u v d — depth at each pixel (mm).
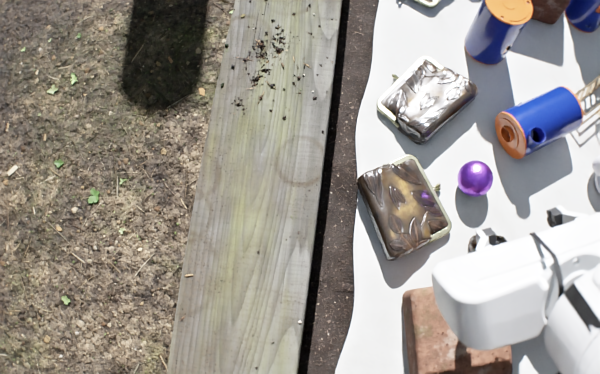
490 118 578
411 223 522
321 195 566
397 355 511
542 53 599
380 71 601
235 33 549
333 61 534
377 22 620
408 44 610
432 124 544
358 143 575
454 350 448
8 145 1216
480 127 575
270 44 542
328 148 580
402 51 608
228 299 470
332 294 535
